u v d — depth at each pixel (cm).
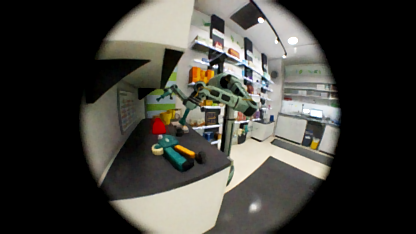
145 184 16.2
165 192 17.9
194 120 128.5
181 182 19.8
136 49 11.9
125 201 11.7
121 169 17.8
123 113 34.0
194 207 25.7
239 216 58.7
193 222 28.5
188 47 114.3
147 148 32.4
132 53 12.8
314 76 170.0
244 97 51.2
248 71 190.7
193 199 24.2
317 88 159.3
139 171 19.7
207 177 25.3
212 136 153.2
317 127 176.9
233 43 158.7
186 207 23.3
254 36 159.3
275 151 182.4
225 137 103.5
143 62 16.9
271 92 273.2
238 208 68.1
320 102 165.0
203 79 117.3
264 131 224.8
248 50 179.2
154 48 13.1
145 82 45.2
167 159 28.2
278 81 244.7
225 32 141.7
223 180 31.1
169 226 20.7
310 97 193.5
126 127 37.0
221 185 31.3
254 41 178.8
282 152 174.3
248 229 43.9
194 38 107.4
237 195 85.4
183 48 14.5
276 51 192.8
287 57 201.1
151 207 15.9
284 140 242.5
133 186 14.4
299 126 199.0
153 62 19.6
